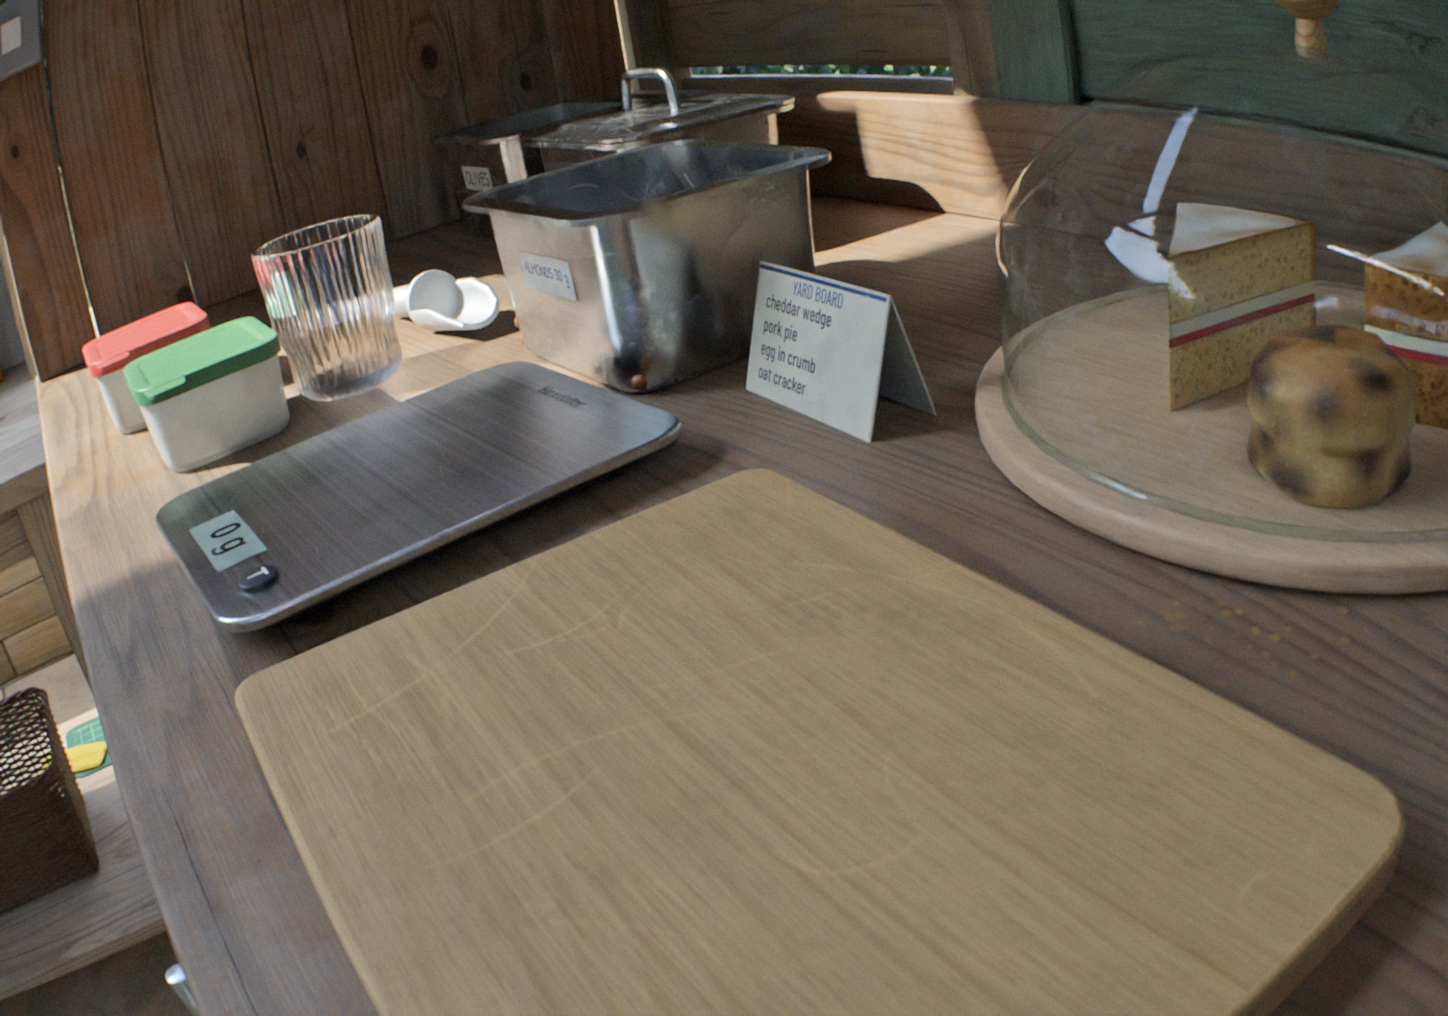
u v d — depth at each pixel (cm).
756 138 81.5
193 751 36.5
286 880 30.2
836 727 30.6
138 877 141.7
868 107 87.9
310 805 30.4
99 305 93.8
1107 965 21.8
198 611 45.8
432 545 44.6
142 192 93.1
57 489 63.4
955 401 53.3
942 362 58.0
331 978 26.6
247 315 94.1
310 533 46.6
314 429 63.8
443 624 38.4
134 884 140.3
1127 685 30.0
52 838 135.2
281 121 99.2
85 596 48.9
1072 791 26.8
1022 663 31.8
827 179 95.6
